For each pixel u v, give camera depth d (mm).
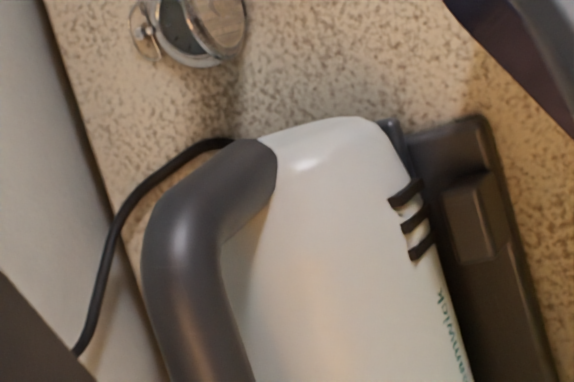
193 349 327
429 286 399
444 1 335
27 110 510
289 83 474
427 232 408
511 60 328
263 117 483
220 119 492
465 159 439
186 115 499
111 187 525
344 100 466
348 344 383
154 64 498
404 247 391
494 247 416
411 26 446
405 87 454
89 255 530
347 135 391
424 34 445
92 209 539
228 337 332
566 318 453
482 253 417
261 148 380
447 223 420
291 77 473
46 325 89
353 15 454
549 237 446
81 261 524
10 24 511
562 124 327
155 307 329
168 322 327
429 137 443
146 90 503
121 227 514
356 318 382
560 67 58
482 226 414
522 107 437
